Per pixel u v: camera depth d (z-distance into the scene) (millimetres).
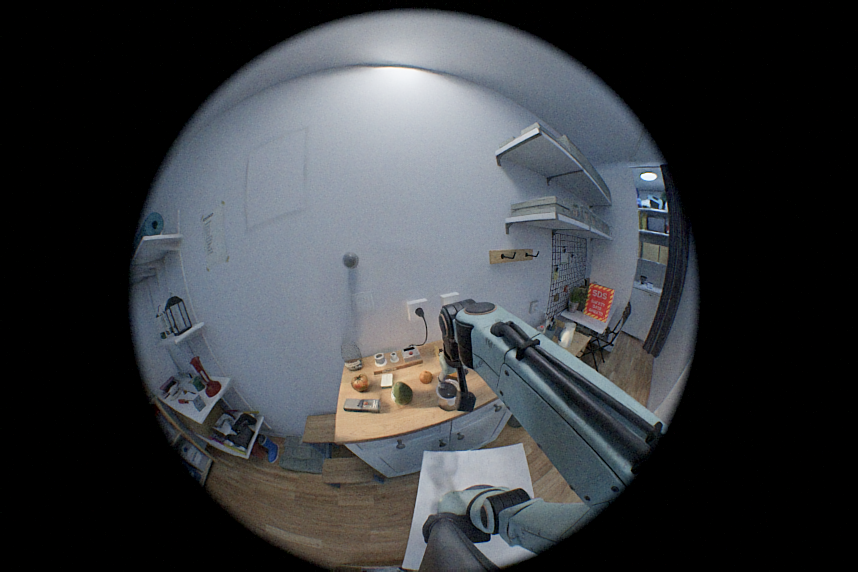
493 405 456
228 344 475
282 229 457
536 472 405
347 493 443
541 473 380
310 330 602
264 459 462
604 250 932
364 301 618
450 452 376
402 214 571
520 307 898
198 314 361
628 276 672
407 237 603
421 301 664
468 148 534
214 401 292
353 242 556
